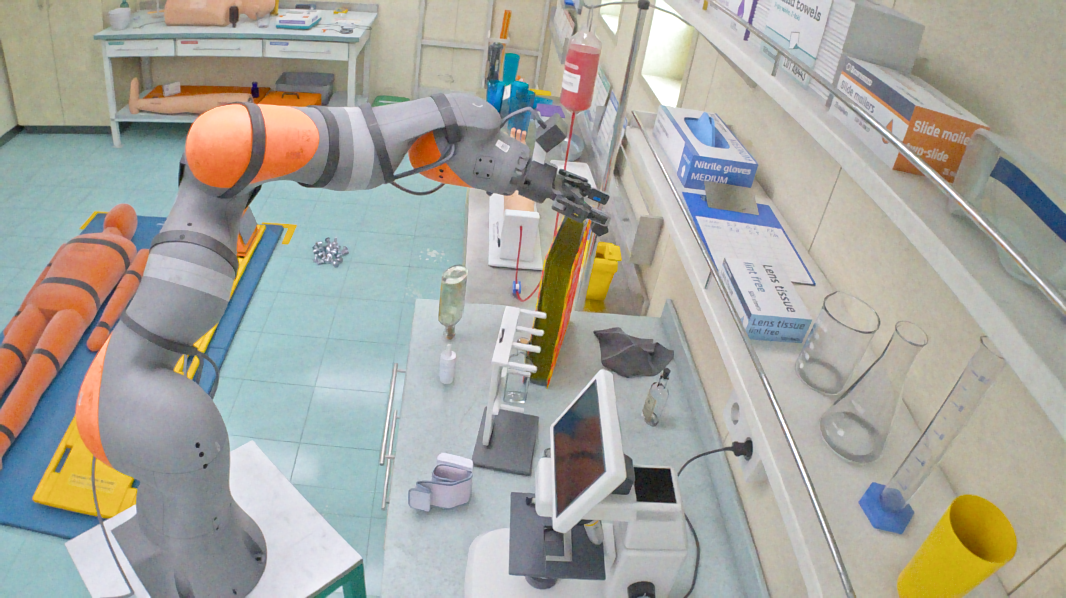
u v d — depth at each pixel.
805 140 1.001
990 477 0.543
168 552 0.911
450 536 1.058
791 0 0.677
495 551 0.986
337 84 4.496
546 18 4.274
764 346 0.762
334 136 0.951
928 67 0.684
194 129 0.852
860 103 0.546
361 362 2.661
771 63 0.732
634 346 1.473
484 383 1.371
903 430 0.666
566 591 0.942
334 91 4.525
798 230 1.014
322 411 2.413
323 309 2.900
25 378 2.051
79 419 0.802
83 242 2.660
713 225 0.990
